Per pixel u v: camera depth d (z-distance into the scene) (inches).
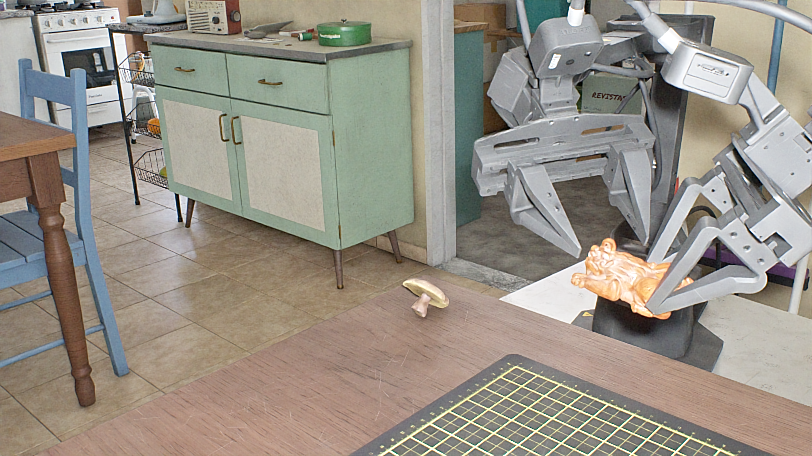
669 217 22.14
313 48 102.36
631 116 25.35
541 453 24.85
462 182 132.49
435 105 110.35
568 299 48.35
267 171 113.60
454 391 28.45
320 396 28.61
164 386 87.86
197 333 99.83
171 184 135.14
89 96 196.18
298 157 107.45
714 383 28.60
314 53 98.63
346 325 33.92
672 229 22.10
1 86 182.50
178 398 28.79
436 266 118.08
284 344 32.47
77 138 80.45
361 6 113.71
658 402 27.55
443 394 28.48
